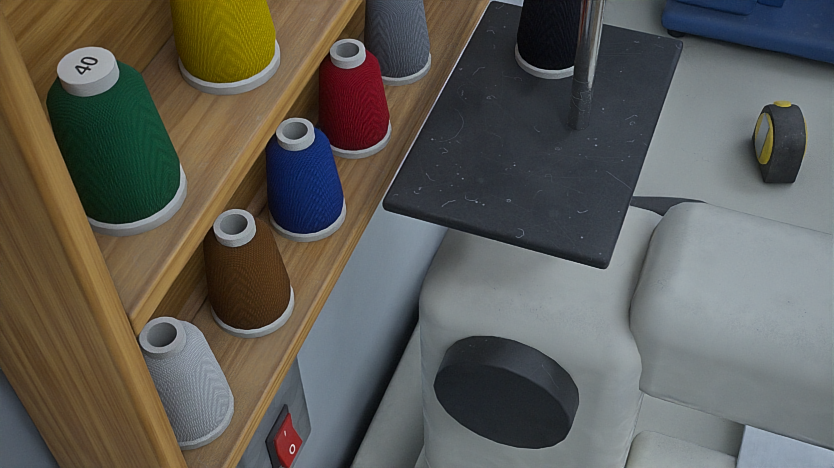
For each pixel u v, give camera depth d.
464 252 0.654
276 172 0.527
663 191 1.088
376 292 0.905
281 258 0.510
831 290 0.591
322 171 0.529
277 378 0.505
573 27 0.573
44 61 0.375
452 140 0.564
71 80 0.338
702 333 0.586
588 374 0.627
